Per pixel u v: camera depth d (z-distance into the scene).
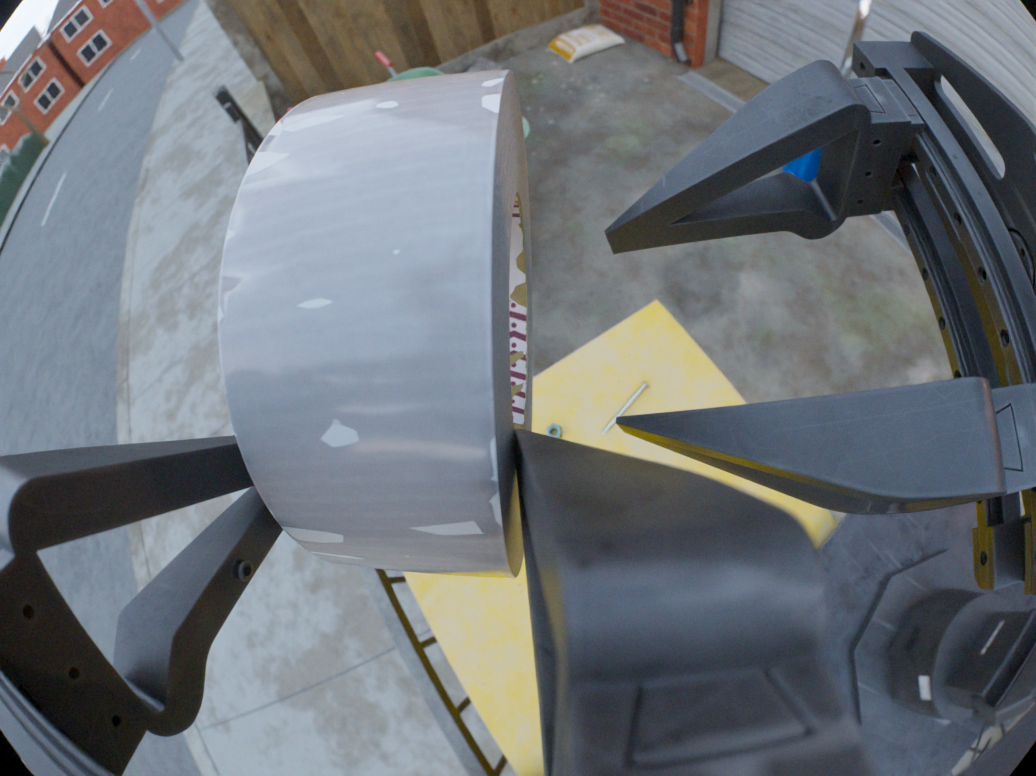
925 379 1.229
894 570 0.326
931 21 0.866
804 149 0.086
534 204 1.843
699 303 1.517
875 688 0.279
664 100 2.003
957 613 0.233
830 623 0.325
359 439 0.067
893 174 0.087
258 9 1.464
